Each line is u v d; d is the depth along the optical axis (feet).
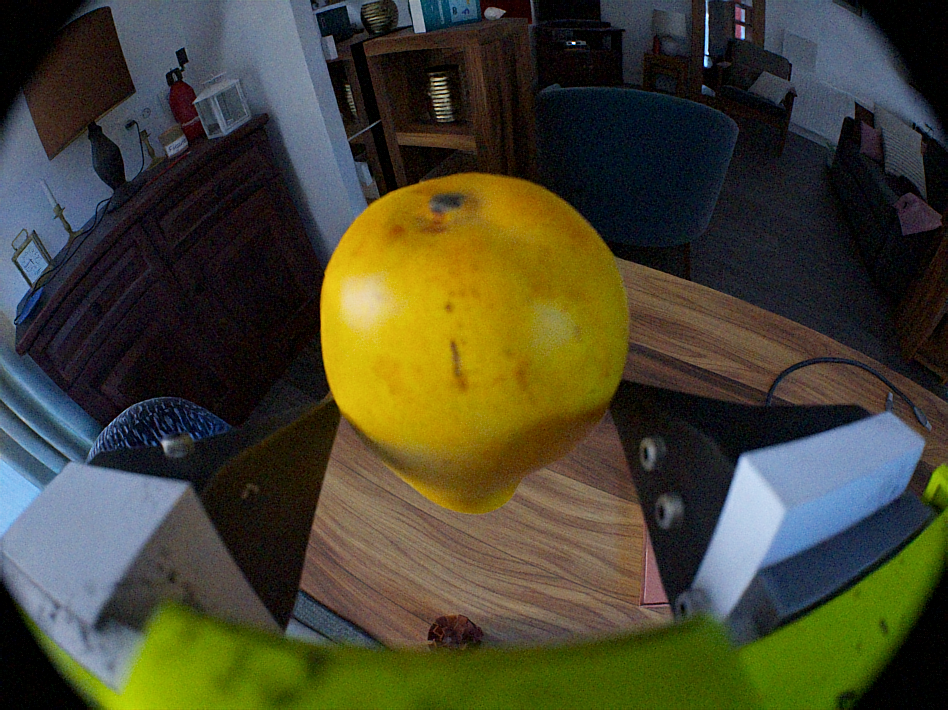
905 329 3.452
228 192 3.071
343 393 0.268
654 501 0.231
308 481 0.271
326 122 3.015
